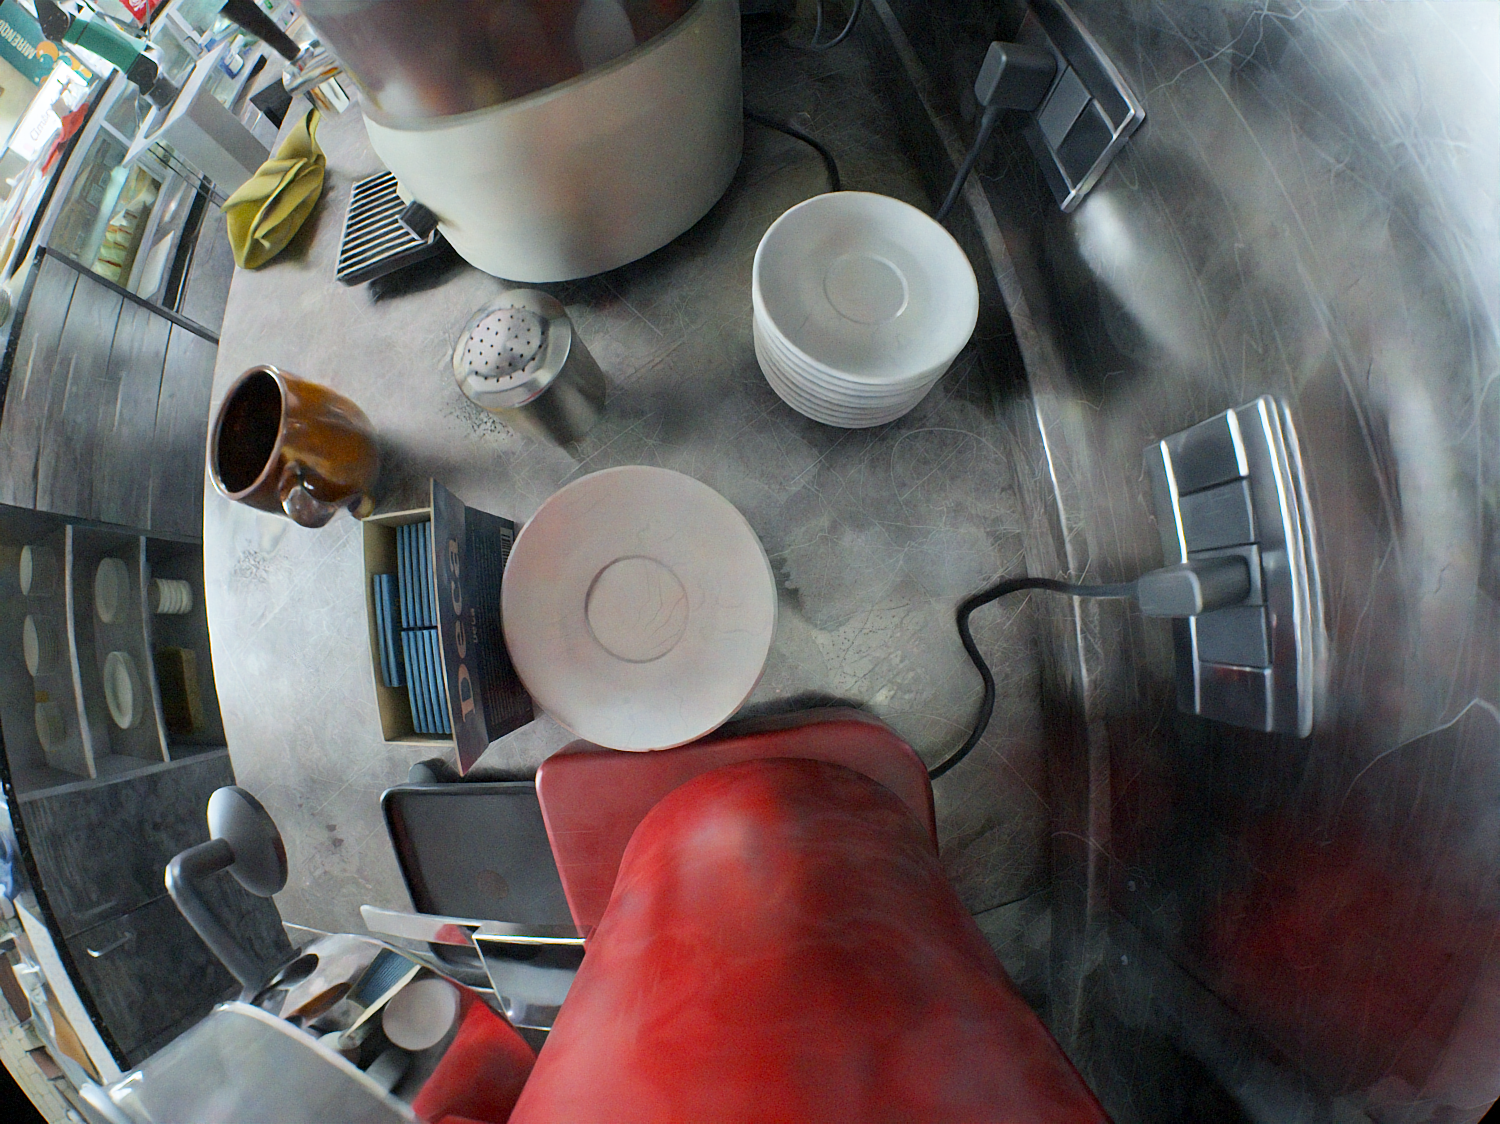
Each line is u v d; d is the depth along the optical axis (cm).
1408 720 8.9
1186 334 18.5
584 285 37.7
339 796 33.8
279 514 27.7
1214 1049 14.0
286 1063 9.9
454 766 34.3
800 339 27.9
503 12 14.9
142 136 47.0
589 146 23.8
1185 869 20.3
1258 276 13.5
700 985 10.8
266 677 34.6
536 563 29.5
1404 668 9.3
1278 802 14.6
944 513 36.2
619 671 29.6
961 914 16.6
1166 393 20.8
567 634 29.7
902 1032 8.6
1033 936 33.1
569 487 29.2
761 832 20.1
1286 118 9.4
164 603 99.4
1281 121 9.6
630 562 30.3
